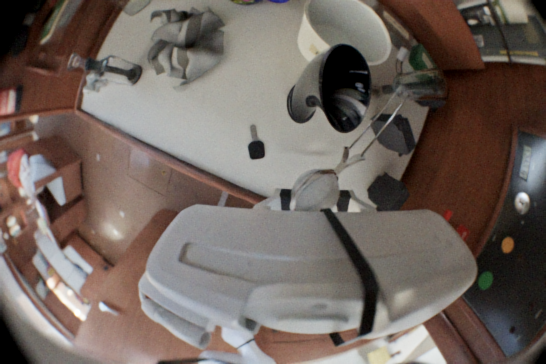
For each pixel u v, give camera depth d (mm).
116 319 219
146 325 314
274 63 196
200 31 128
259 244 76
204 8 125
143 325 303
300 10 154
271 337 652
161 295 54
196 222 92
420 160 288
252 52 184
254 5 141
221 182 242
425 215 78
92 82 96
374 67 210
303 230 84
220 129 224
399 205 231
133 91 161
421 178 275
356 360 557
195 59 144
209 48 149
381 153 278
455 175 185
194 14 112
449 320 77
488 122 96
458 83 161
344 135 255
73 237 592
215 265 66
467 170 156
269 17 157
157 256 63
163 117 197
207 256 71
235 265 67
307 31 127
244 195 251
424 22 102
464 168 164
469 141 153
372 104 239
